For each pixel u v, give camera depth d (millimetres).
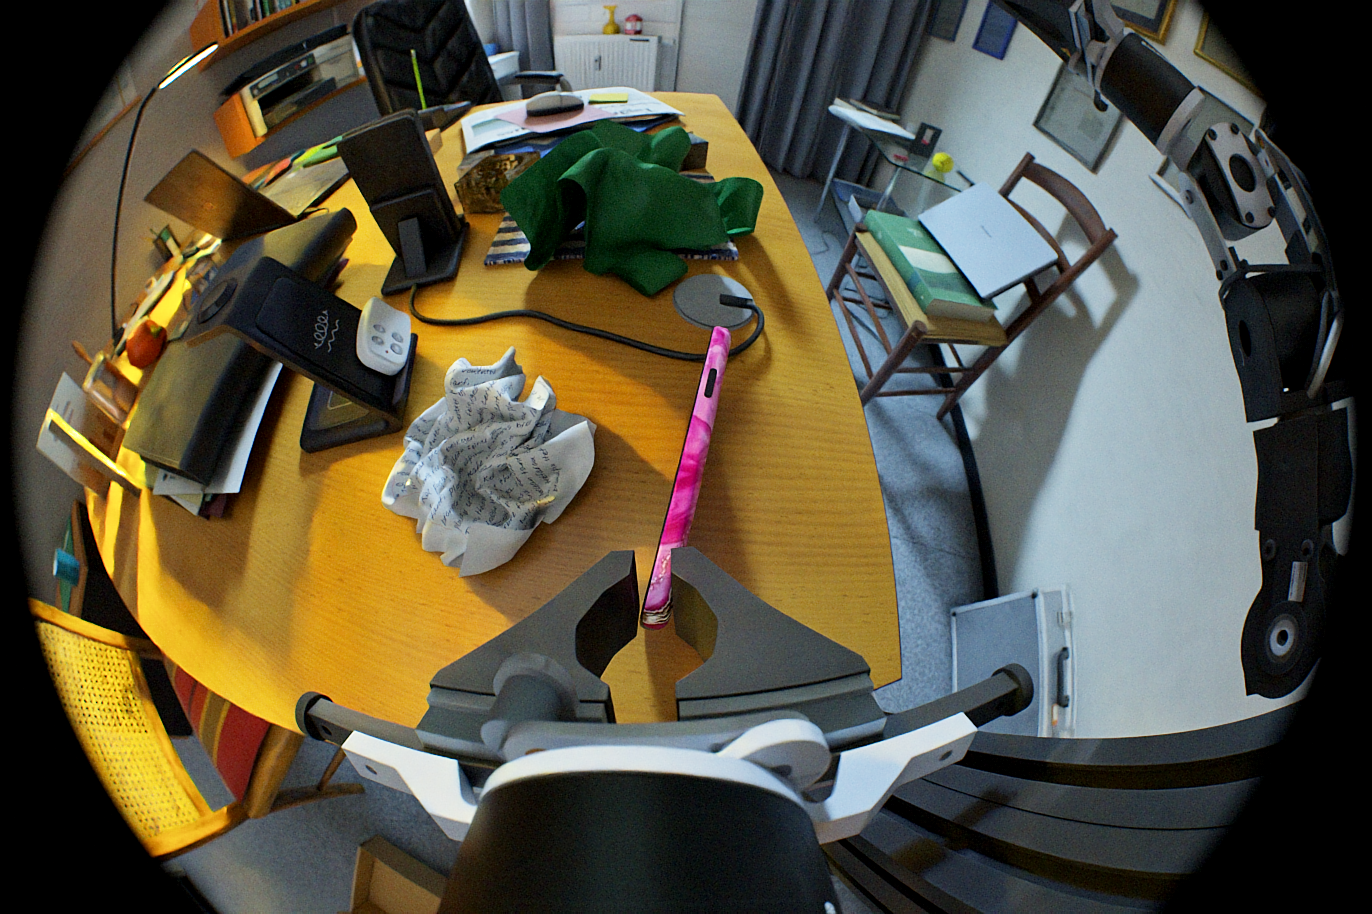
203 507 166
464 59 892
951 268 856
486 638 187
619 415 264
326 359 182
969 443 1137
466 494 213
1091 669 482
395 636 177
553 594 204
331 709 55
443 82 895
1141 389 482
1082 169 545
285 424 230
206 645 126
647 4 1396
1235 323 51
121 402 166
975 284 788
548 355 283
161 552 141
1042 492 794
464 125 523
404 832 489
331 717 53
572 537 221
